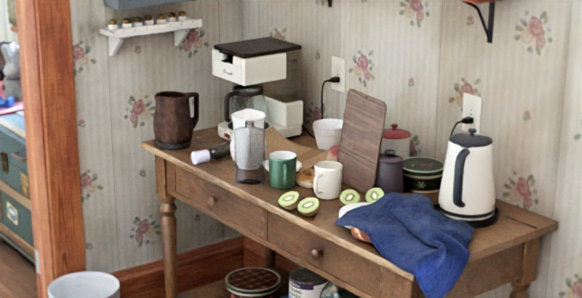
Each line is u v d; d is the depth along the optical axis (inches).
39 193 137.43
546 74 105.95
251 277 138.00
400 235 100.92
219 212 123.29
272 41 134.31
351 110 116.91
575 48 102.39
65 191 136.21
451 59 116.50
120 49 137.07
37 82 131.07
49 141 132.91
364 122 114.65
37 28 128.47
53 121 132.56
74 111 134.12
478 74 113.60
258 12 144.98
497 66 111.15
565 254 108.28
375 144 112.80
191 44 143.99
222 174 120.92
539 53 106.18
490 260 104.36
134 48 138.38
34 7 127.87
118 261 145.26
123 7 130.83
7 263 167.12
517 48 108.43
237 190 116.30
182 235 151.27
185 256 151.94
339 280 106.42
